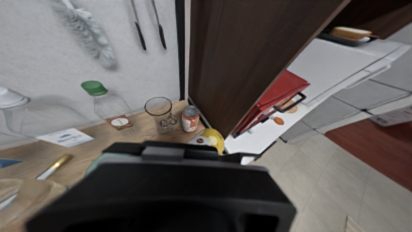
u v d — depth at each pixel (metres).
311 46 0.619
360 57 0.530
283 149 1.520
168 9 0.277
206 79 0.373
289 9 0.152
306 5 0.141
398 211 1.356
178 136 0.421
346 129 2.055
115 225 0.062
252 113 0.321
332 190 1.321
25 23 0.213
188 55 0.416
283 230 0.056
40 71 0.254
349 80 0.567
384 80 0.864
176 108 0.505
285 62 0.171
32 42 0.227
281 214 0.053
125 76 0.331
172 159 0.061
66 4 0.198
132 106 0.422
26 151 0.327
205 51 0.324
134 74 0.340
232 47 0.240
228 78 0.283
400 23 0.725
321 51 0.599
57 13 0.197
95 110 0.362
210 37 0.286
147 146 0.064
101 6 0.228
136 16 0.237
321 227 1.093
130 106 0.418
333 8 0.128
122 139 0.377
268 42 0.181
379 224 1.234
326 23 0.140
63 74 0.270
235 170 0.064
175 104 0.519
